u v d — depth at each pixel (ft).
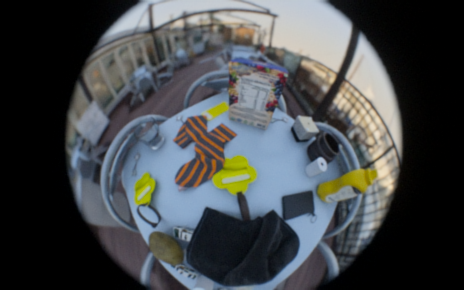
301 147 0.952
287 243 0.389
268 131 1.056
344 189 0.366
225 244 0.372
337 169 0.780
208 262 0.269
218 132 1.008
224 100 1.361
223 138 0.945
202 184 0.725
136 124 0.742
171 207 0.588
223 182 0.690
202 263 0.264
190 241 0.388
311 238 0.411
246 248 0.343
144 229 0.403
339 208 1.806
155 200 0.593
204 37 25.275
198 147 0.840
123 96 6.098
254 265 0.187
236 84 0.738
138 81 4.529
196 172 0.766
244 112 0.965
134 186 0.599
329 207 0.550
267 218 0.451
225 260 0.283
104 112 4.221
